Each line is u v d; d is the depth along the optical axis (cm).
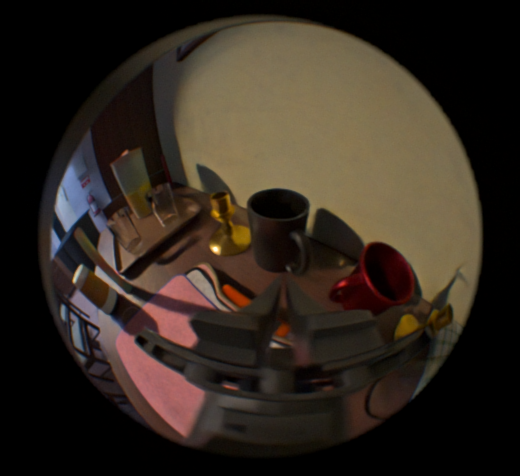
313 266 21.7
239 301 15.4
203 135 28.6
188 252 25.3
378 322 12.9
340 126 12.1
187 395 7.2
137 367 8.0
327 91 9.4
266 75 11.3
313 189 20.9
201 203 38.8
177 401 6.0
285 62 8.2
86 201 90.5
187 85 18.5
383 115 7.1
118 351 8.7
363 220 17.7
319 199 21.2
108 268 13.6
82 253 49.7
